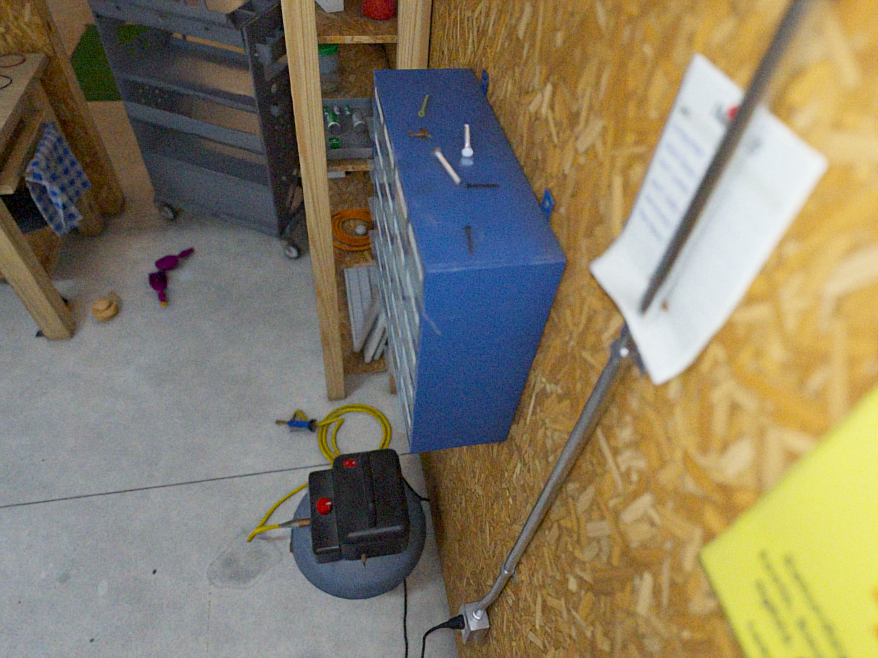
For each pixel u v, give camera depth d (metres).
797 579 0.339
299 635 1.619
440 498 1.646
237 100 2.143
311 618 1.651
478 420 0.855
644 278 0.477
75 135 2.409
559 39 0.591
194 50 2.389
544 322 0.699
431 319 0.654
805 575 0.332
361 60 1.819
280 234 2.542
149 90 2.395
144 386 2.125
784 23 0.290
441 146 0.752
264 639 1.605
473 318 0.667
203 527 1.799
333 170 1.431
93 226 2.601
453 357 0.720
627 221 0.492
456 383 0.766
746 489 0.378
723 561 0.404
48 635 1.568
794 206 0.316
